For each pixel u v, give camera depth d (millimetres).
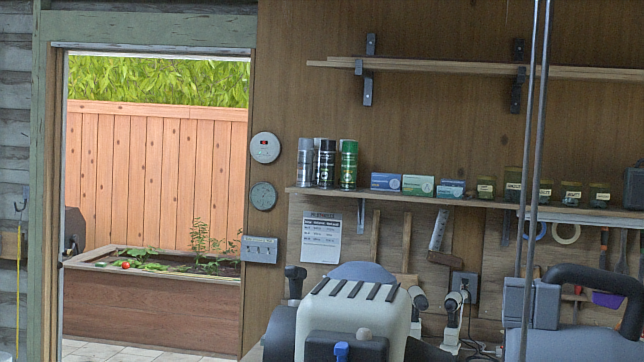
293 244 3316
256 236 3327
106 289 5768
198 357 5512
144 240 6702
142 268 5954
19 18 3604
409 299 1047
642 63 2994
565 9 3035
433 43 3146
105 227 6765
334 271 1276
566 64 2866
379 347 902
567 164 3079
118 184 6709
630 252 3046
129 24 3405
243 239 3318
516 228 3127
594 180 3063
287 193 3316
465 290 3142
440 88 3155
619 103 3022
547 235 3105
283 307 1042
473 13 3106
